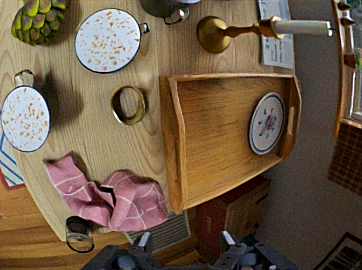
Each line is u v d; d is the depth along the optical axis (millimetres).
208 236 1442
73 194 253
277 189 1232
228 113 429
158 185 386
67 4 203
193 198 440
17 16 110
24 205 799
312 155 922
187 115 375
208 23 333
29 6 111
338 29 538
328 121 784
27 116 153
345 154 626
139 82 318
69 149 281
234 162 489
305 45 792
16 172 744
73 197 270
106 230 358
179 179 336
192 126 388
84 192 278
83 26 164
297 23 184
